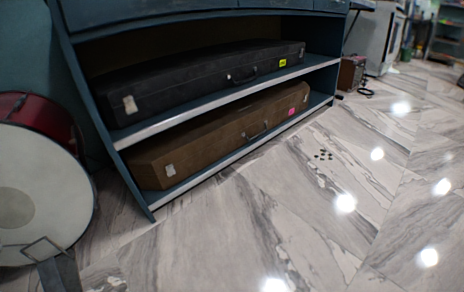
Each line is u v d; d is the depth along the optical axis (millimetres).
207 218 694
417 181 724
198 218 696
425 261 452
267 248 584
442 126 1073
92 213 607
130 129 531
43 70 605
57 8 266
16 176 387
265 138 940
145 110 554
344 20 1013
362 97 1506
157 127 541
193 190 812
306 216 667
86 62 702
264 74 848
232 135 814
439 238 498
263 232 633
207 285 500
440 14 2654
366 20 1712
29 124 403
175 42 934
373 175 790
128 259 565
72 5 273
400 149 917
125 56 804
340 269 498
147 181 665
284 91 1028
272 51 818
